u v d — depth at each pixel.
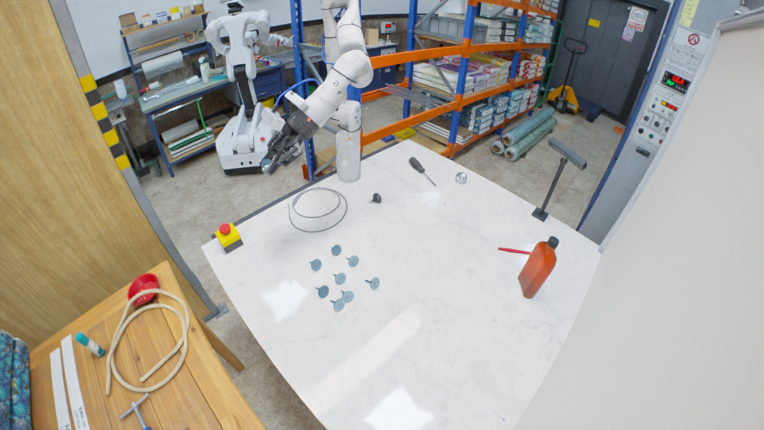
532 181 2.513
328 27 0.760
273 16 2.935
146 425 0.436
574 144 3.190
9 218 0.525
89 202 0.738
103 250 0.845
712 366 0.133
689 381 0.149
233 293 0.790
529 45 2.587
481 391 0.605
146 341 0.592
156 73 2.347
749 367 0.098
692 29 0.812
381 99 3.833
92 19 1.604
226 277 0.829
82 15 1.520
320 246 0.937
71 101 0.562
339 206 1.080
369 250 0.930
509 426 0.536
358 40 0.653
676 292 0.254
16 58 0.390
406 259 0.906
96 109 0.633
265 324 0.726
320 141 2.920
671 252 0.326
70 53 0.496
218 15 2.486
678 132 0.542
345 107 0.975
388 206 1.085
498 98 2.693
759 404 0.078
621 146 1.415
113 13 1.716
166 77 2.451
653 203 0.546
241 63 2.075
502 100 2.708
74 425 0.393
